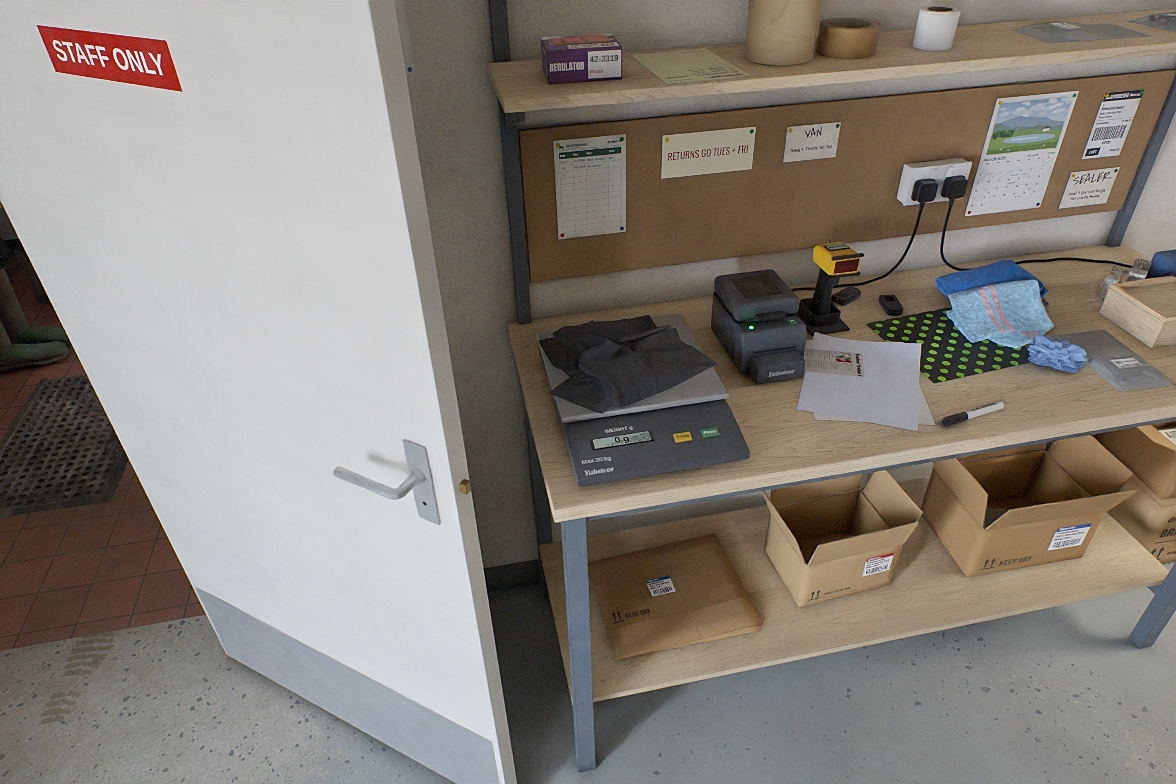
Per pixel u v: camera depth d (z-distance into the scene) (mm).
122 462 2779
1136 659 2036
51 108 1124
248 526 1586
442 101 1459
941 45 1392
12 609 2269
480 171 1551
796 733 1897
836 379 1544
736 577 1979
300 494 1402
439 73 1430
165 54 947
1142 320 1616
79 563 2406
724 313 1600
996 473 2130
